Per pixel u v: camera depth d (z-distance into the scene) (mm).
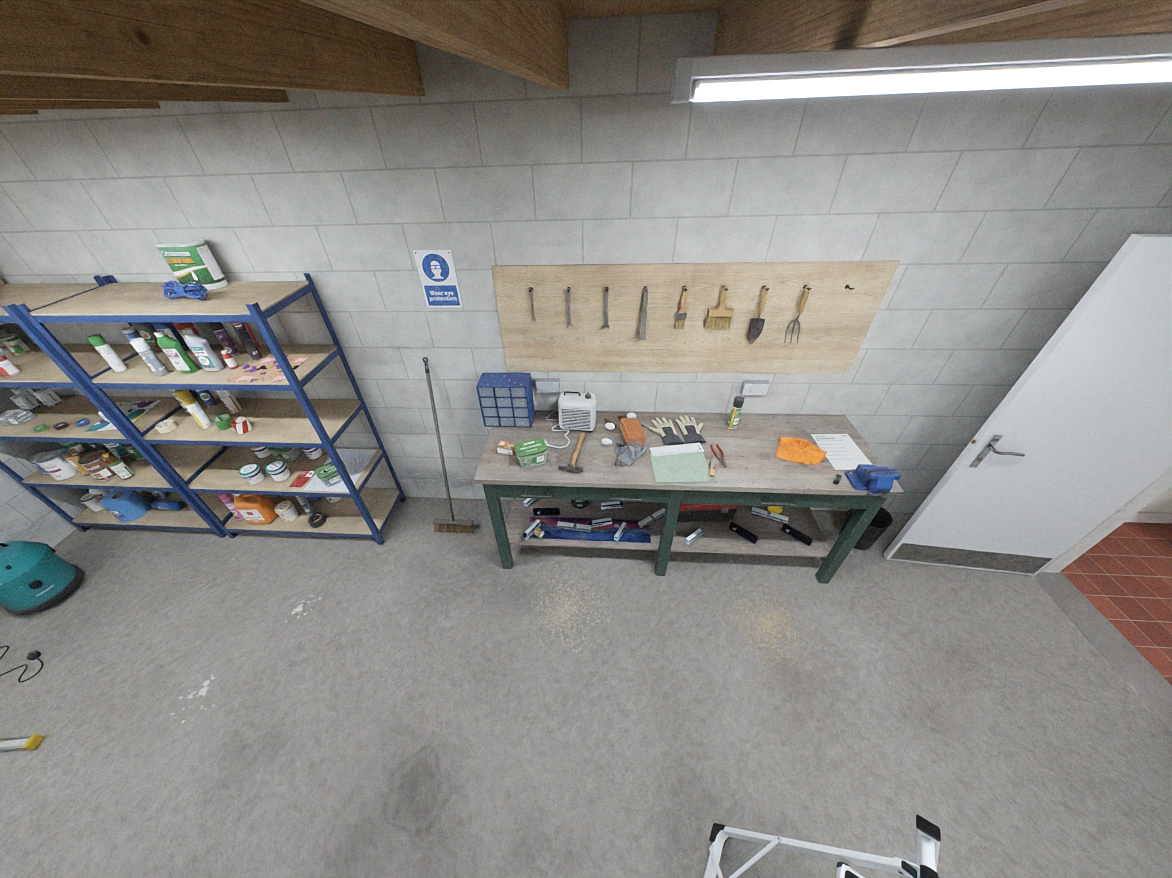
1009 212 1781
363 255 2105
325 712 2129
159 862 1716
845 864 1187
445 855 1703
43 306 2041
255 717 2122
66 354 2069
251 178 1915
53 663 2372
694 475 2137
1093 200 1732
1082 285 1946
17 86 926
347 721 2094
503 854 1700
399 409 2739
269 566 2839
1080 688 2098
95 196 2017
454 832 1757
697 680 2188
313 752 1996
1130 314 1600
